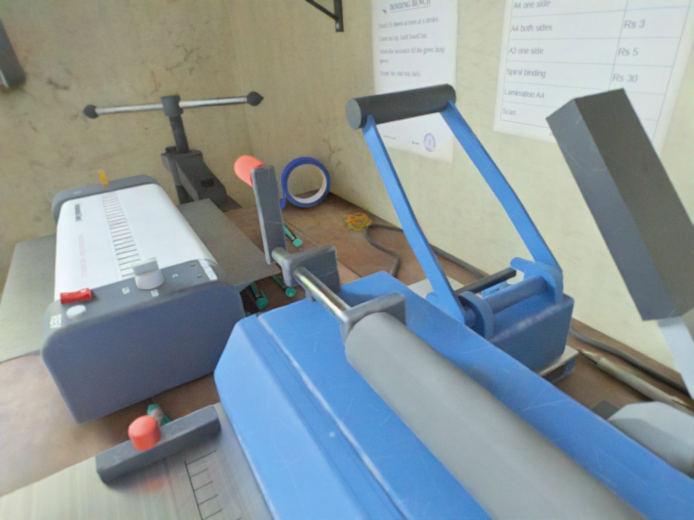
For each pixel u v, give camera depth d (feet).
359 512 0.546
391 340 0.625
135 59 3.724
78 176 3.838
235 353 0.897
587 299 1.598
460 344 0.814
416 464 0.599
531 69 1.519
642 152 0.729
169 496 0.807
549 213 1.631
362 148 2.642
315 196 2.954
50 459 1.255
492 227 1.904
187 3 3.760
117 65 3.676
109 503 0.804
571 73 1.402
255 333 0.892
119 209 2.084
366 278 1.055
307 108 3.129
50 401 1.465
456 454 0.488
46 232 3.876
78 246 1.715
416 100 1.311
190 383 1.492
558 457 0.444
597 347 1.498
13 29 3.270
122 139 3.901
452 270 2.035
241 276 1.713
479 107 1.770
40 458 1.261
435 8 1.815
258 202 0.952
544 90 1.500
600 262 1.510
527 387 0.708
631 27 1.218
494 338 1.107
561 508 0.400
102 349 1.259
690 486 0.543
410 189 2.342
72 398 1.269
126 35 3.630
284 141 3.692
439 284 1.127
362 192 2.800
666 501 0.529
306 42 2.856
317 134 3.113
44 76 3.463
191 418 0.911
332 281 0.977
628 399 1.290
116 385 1.323
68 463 1.238
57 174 3.754
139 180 2.452
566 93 1.436
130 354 1.308
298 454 0.661
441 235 2.228
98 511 0.792
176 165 3.378
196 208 2.456
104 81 3.673
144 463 0.860
